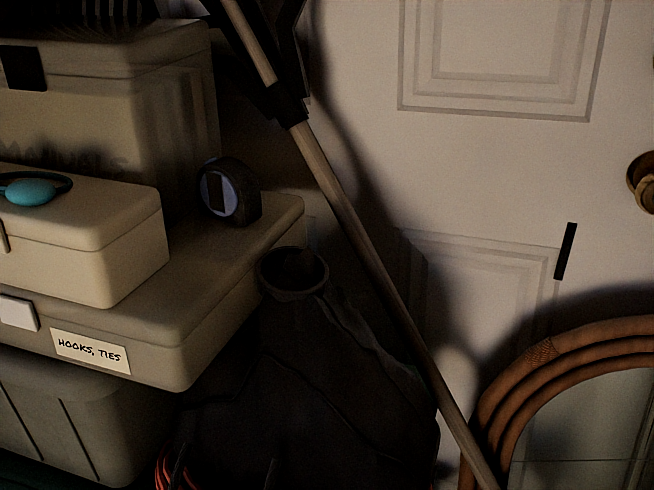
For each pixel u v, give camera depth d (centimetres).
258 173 92.0
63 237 48.8
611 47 67.3
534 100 73.5
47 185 51.4
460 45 73.0
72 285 51.3
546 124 73.7
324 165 72.3
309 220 93.6
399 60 76.5
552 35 69.0
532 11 68.5
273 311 58.2
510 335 89.8
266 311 57.8
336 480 58.3
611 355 73.8
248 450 61.3
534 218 79.9
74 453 66.7
